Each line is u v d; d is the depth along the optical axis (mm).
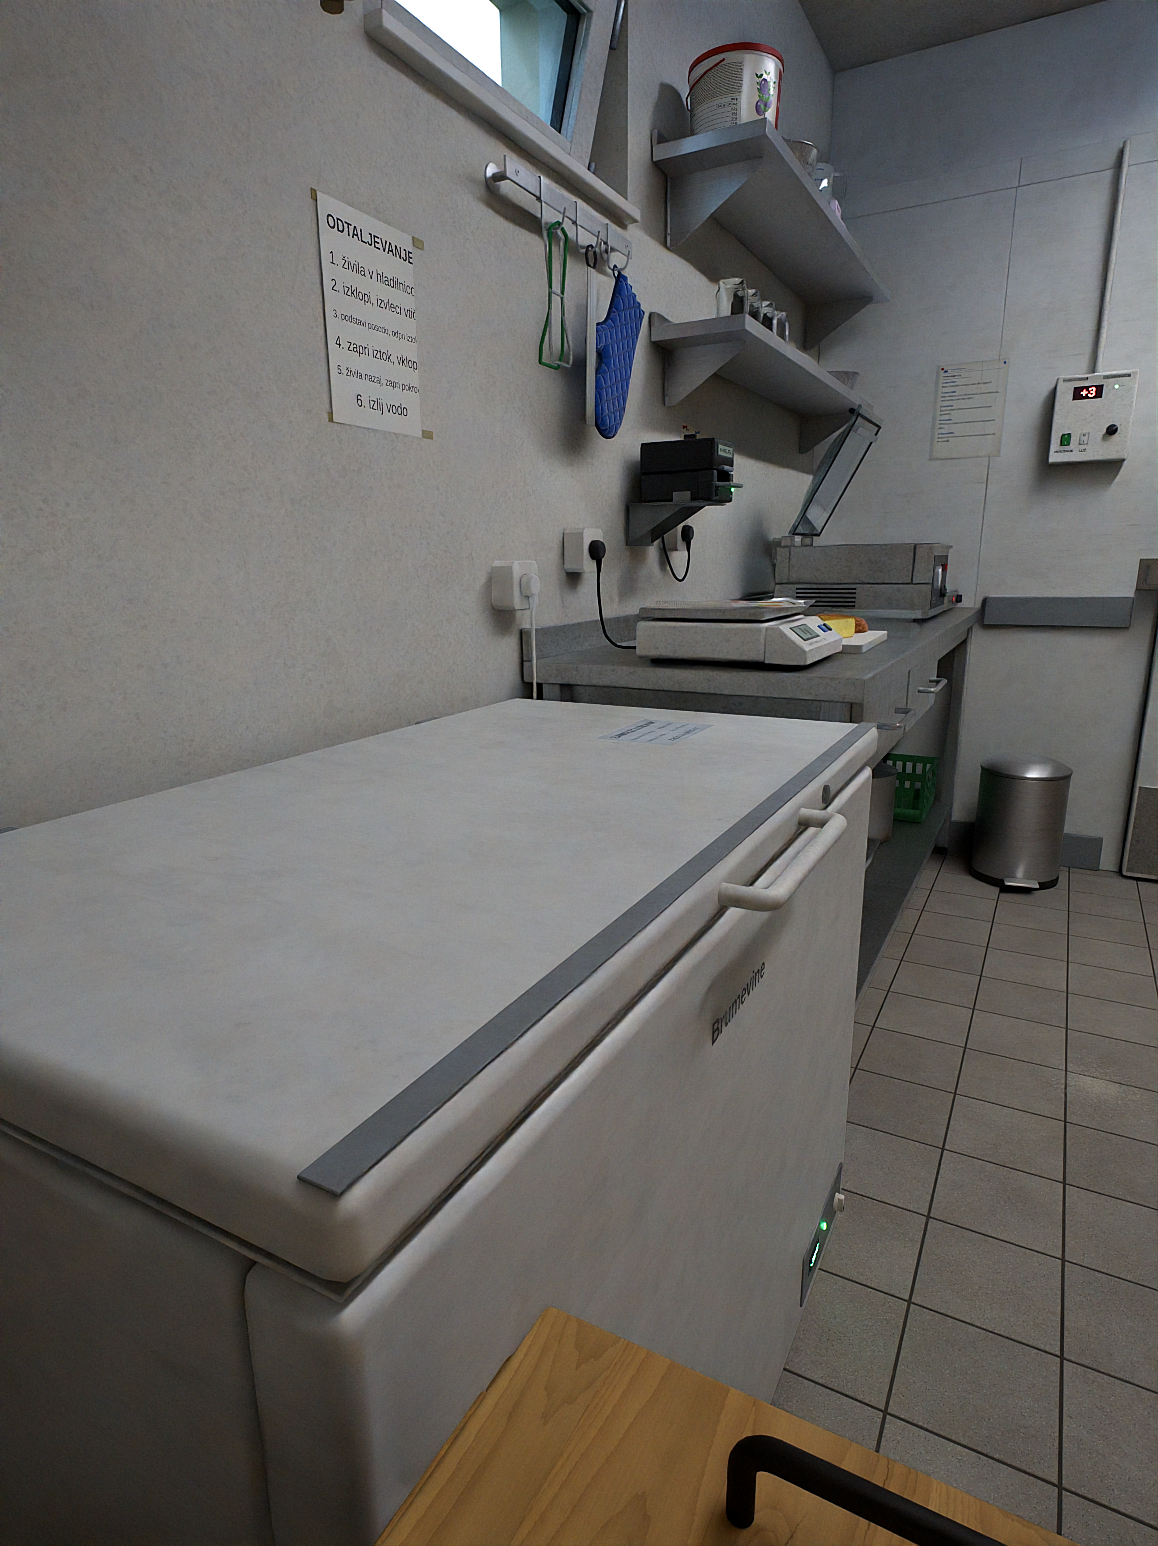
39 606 868
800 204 2123
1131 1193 1542
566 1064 494
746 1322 958
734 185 1905
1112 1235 1448
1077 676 3009
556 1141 500
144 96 905
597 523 1857
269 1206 355
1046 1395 1175
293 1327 366
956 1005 2190
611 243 1681
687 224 1970
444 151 1312
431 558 1389
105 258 888
